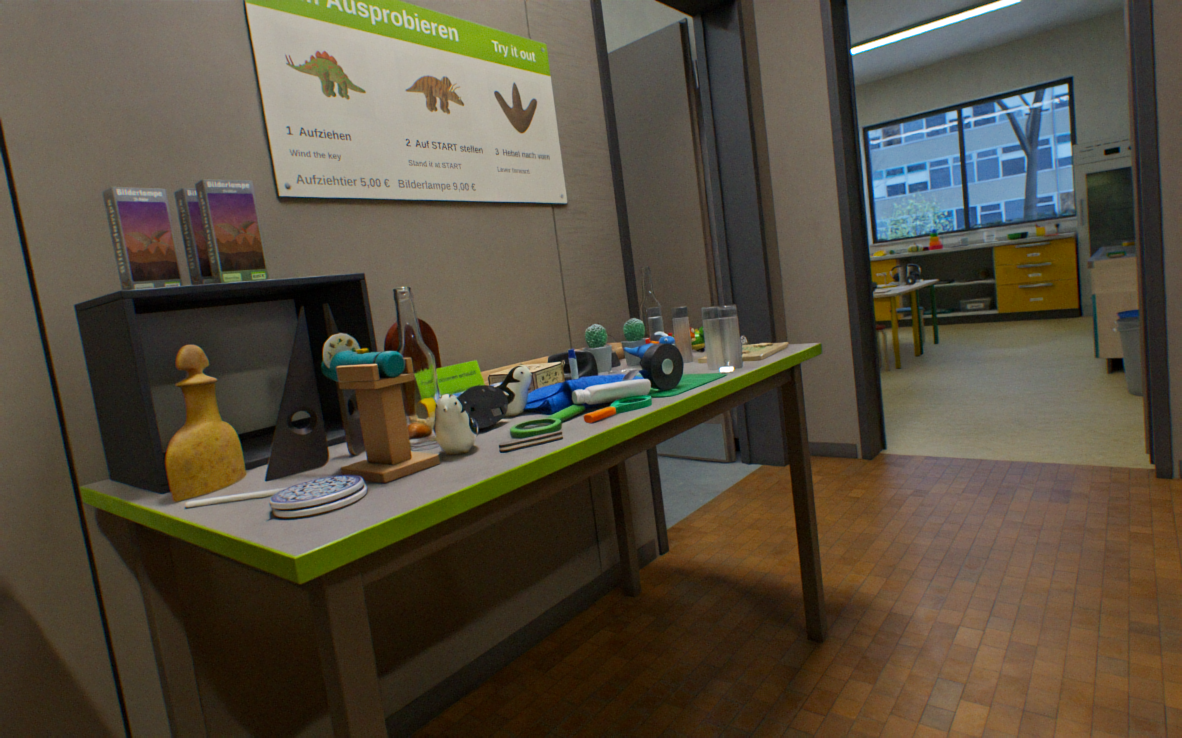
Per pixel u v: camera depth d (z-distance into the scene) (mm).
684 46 3055
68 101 1052
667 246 3274
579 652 1733
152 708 1108
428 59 1592
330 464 951
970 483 2567
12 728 972
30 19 1019
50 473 1017
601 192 2105
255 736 1233
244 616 1226
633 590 1993
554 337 1909
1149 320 2327
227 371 1171
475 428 917
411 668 1498
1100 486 2375
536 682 1624
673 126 3139
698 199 3110
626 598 1996
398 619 1477
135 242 1009
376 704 689
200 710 1075
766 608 1833
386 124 1495
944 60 7605
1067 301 6715
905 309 6268
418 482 789
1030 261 6857
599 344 1569
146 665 1104
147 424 890
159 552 1039
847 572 1979
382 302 1477
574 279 1987
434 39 1608
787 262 3124
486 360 1706
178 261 1056
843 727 1333
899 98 7966
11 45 1000
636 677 1592
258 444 1125
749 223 2998
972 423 3391
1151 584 1704
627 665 1646
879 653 1562
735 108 2953
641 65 3206
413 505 699
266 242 1284
